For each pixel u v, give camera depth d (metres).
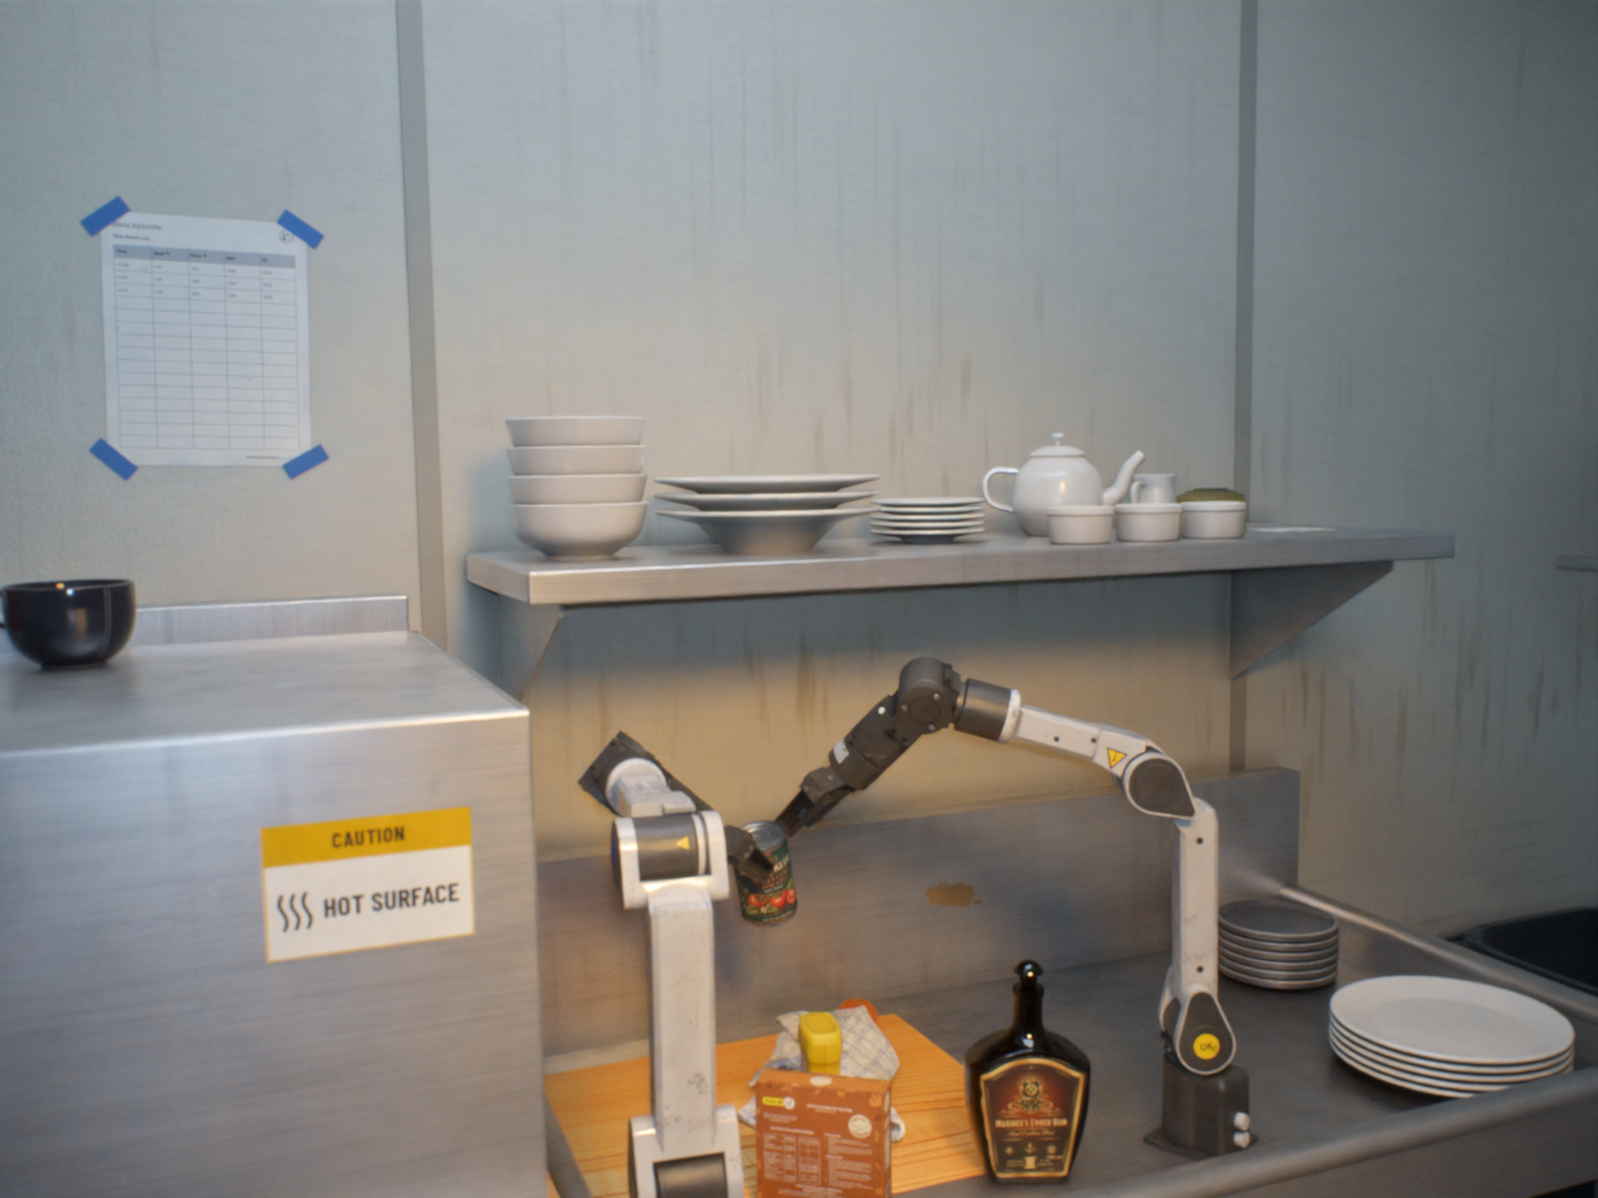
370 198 1.730
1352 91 2.272
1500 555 2.478
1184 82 2.152
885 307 1.999
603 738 1.900
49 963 1.016
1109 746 1.536
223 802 1.050
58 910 1.015
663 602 1.914
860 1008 1.853
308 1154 1.096
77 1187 1.036
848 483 1.689
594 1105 1.708
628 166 1.845
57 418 1.624
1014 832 2.093
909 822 2.026
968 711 1.533
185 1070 1.057
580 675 1.880
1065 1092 1.496
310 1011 1.087
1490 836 2.528
